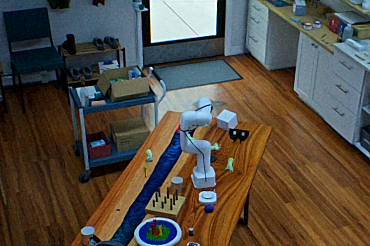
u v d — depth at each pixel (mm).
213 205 3368
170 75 6410
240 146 3922
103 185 4665
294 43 6703
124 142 4766
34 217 4270
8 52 5744
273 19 6396
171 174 3589
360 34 5421
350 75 5116
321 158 5261
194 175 3481
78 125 5396
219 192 3476
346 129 5341
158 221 3196
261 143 3975
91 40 6094
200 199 3366
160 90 6107
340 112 5375
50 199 4460
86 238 2975
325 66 5525
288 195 4757
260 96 6175
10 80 5818
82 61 6167
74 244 3000
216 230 3187
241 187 3536
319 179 4983
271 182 4889
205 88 6227
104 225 3143
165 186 3482
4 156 4884
